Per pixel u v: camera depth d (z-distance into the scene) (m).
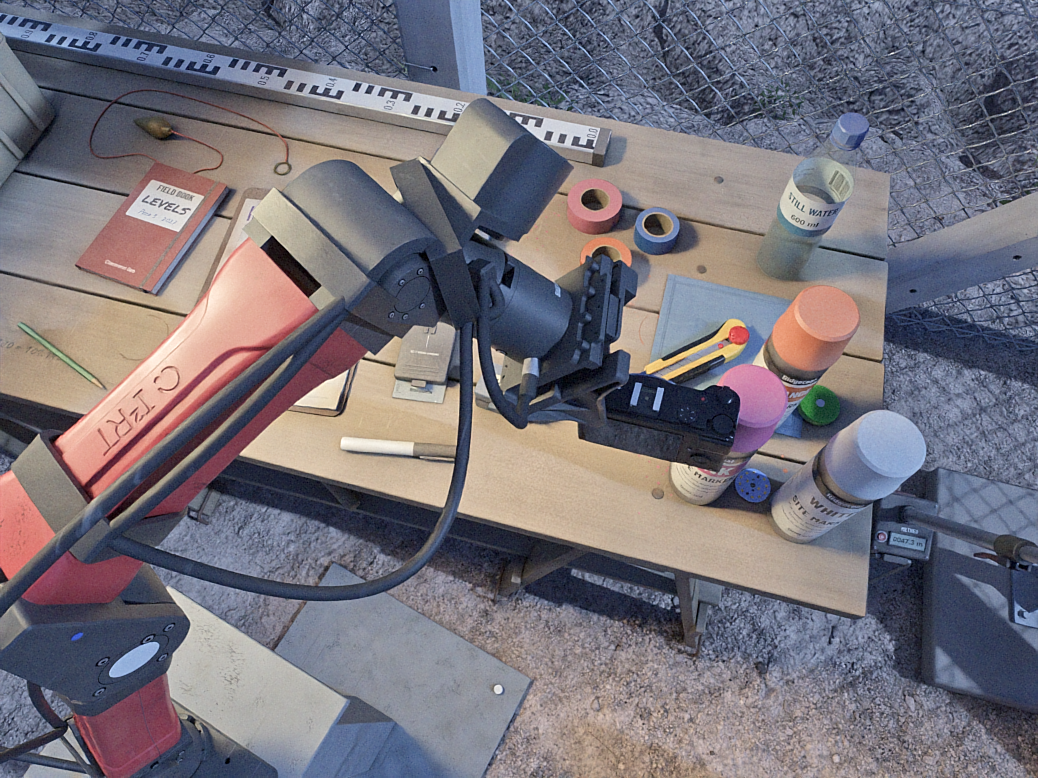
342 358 0.335
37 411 1.143
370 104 0.995
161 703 0.490
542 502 0.770
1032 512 1.510
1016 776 1.341
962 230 1.353
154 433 0.304
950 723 1.381
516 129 0.343
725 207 0.949
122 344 0.854
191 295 0.885
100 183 0.964
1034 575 1.444
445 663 1.412
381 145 0.995
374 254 0.305
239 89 1.026
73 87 1.043
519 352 0.428
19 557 0.297
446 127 0.987
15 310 0.875
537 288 0.415
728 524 0.760
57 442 0.312
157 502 0.293
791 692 1.404
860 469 0.563
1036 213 1.239
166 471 0.313
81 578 0.308
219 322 0.310
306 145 0.995
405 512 1.248
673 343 0.855
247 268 0.316
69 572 0.301
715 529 0.758
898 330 1.770
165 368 0.310
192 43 1.085
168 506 0.332
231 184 0.964
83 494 0.297
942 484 1.537
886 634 1.453
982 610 1.421
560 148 0.966
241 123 1.013
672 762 1.350
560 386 0.447
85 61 1.058
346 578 1.485
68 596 0.309
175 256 0.894
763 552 0.747
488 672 1.405
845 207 0.949
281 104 1.029
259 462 0.800
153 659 0.385
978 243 1.310
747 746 1.363
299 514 1.559
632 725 1.378
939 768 1.347
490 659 1.416
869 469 0.554
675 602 1.476
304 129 1.008
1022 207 1.268
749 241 0.924
